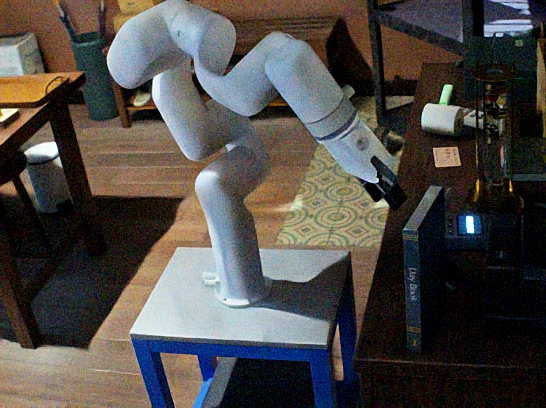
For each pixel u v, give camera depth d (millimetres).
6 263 2429
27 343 2586
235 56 4003
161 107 1489
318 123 1118
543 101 1686
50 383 2437
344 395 1924
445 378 1180
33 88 2648
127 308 2737
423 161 1699
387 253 1419
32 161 3278
